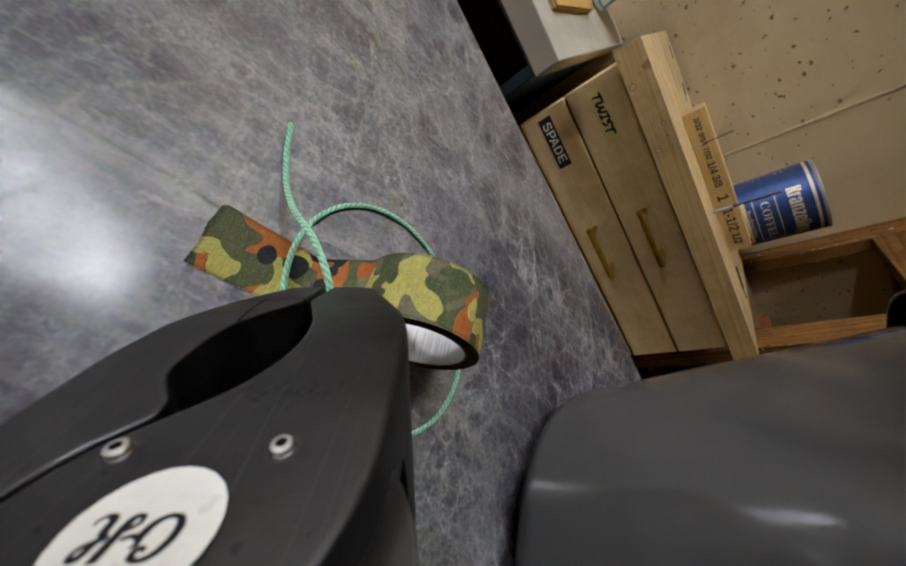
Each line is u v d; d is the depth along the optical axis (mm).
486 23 1006
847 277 928
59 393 62
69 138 131
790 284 1001
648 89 497
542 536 217
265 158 184
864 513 127
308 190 197
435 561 201
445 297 159
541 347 336
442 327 153
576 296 418
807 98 790
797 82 784
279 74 201
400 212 244
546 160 645
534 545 219
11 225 116
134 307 134
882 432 139
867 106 753
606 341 452
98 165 136
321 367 71
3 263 113
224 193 166
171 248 146
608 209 638
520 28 482
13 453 51
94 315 125
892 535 120
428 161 279
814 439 152
